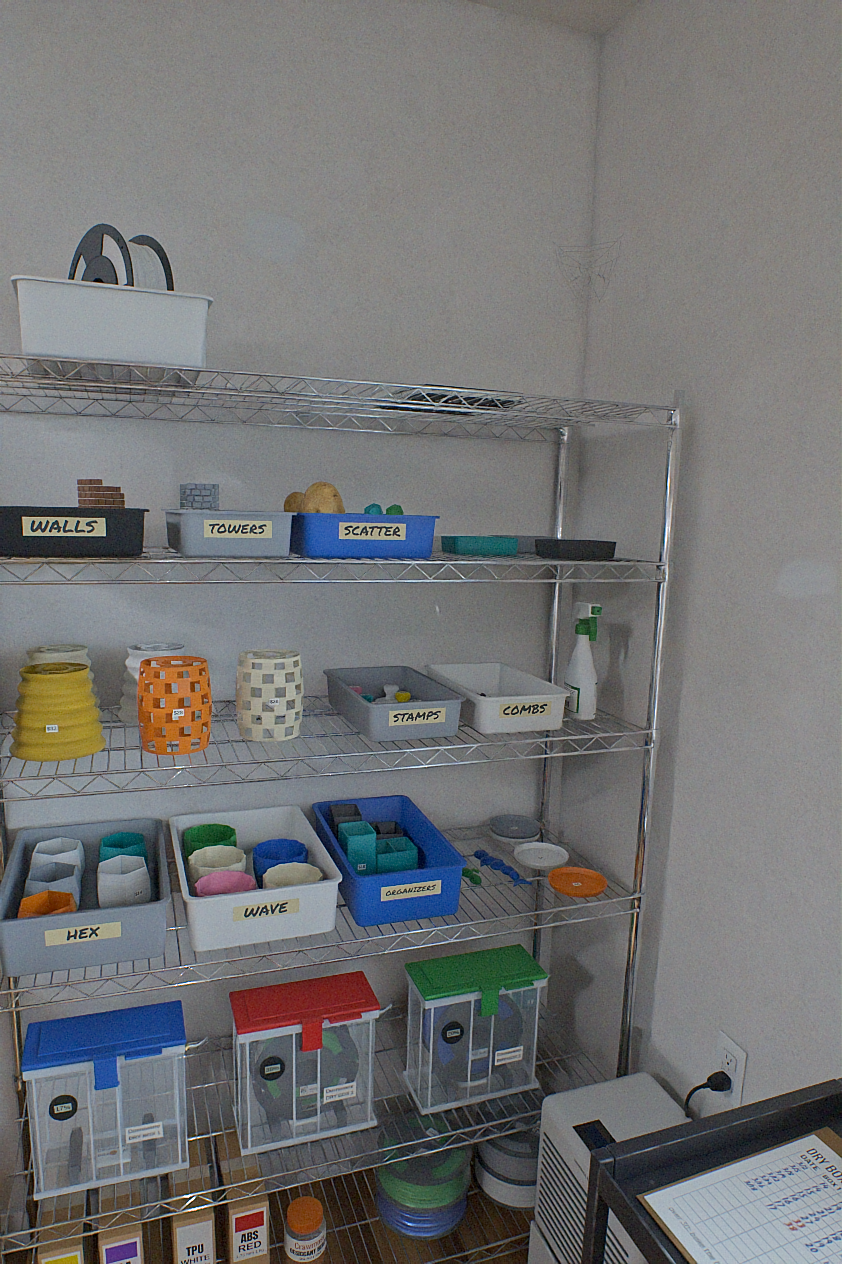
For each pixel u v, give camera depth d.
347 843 1.535
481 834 1.886
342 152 1.533
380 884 1.378
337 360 1.596
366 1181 1.712
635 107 1.567
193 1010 1.720
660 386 1.530
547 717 1.446
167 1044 1.327
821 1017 1.201
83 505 1.234
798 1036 1.245
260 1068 1.389
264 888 1.380
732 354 1.344
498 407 1.417
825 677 1.183
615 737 1.713
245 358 1.538
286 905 1.327
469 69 1.585
